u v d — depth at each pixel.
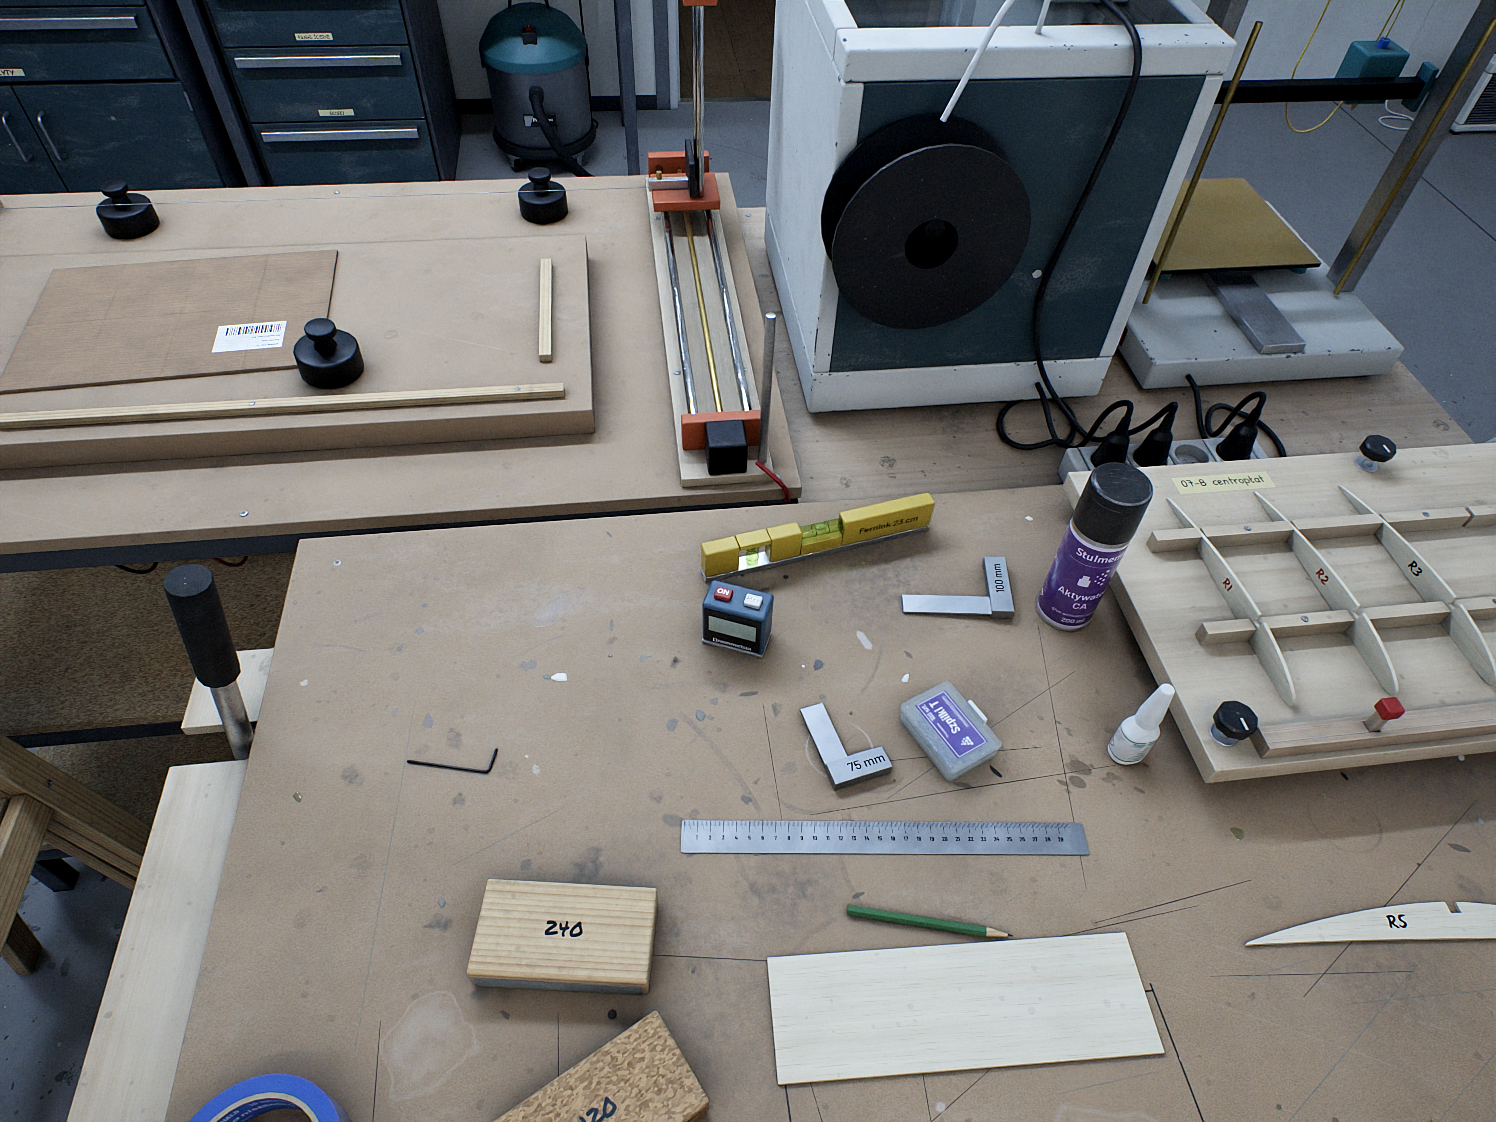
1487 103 3.371
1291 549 0.881
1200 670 0.788
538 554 0.901
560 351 1.113
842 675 0.824
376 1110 0.599
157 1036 0.649
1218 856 0.729
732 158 3.149
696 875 0.704
